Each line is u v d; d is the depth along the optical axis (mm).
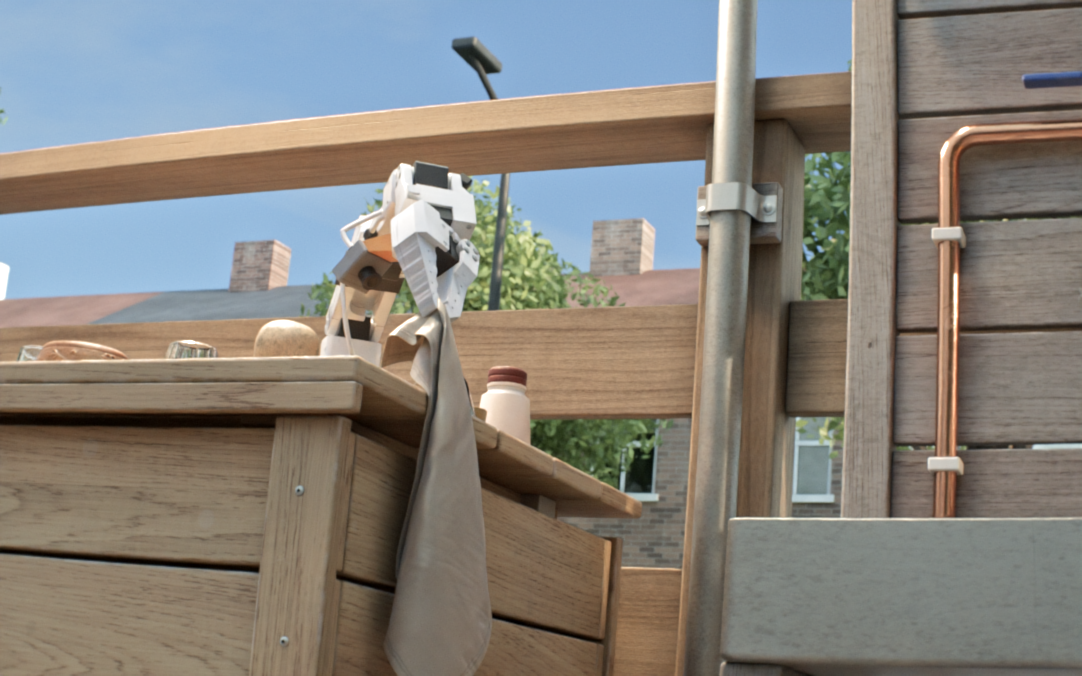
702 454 1532
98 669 1108
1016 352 1443
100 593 1125
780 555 1076
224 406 1087
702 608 1487
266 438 1102
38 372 1165
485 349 1764
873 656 1031
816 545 1068
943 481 1413
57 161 2031
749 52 1635
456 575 1115
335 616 1058
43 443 1183
